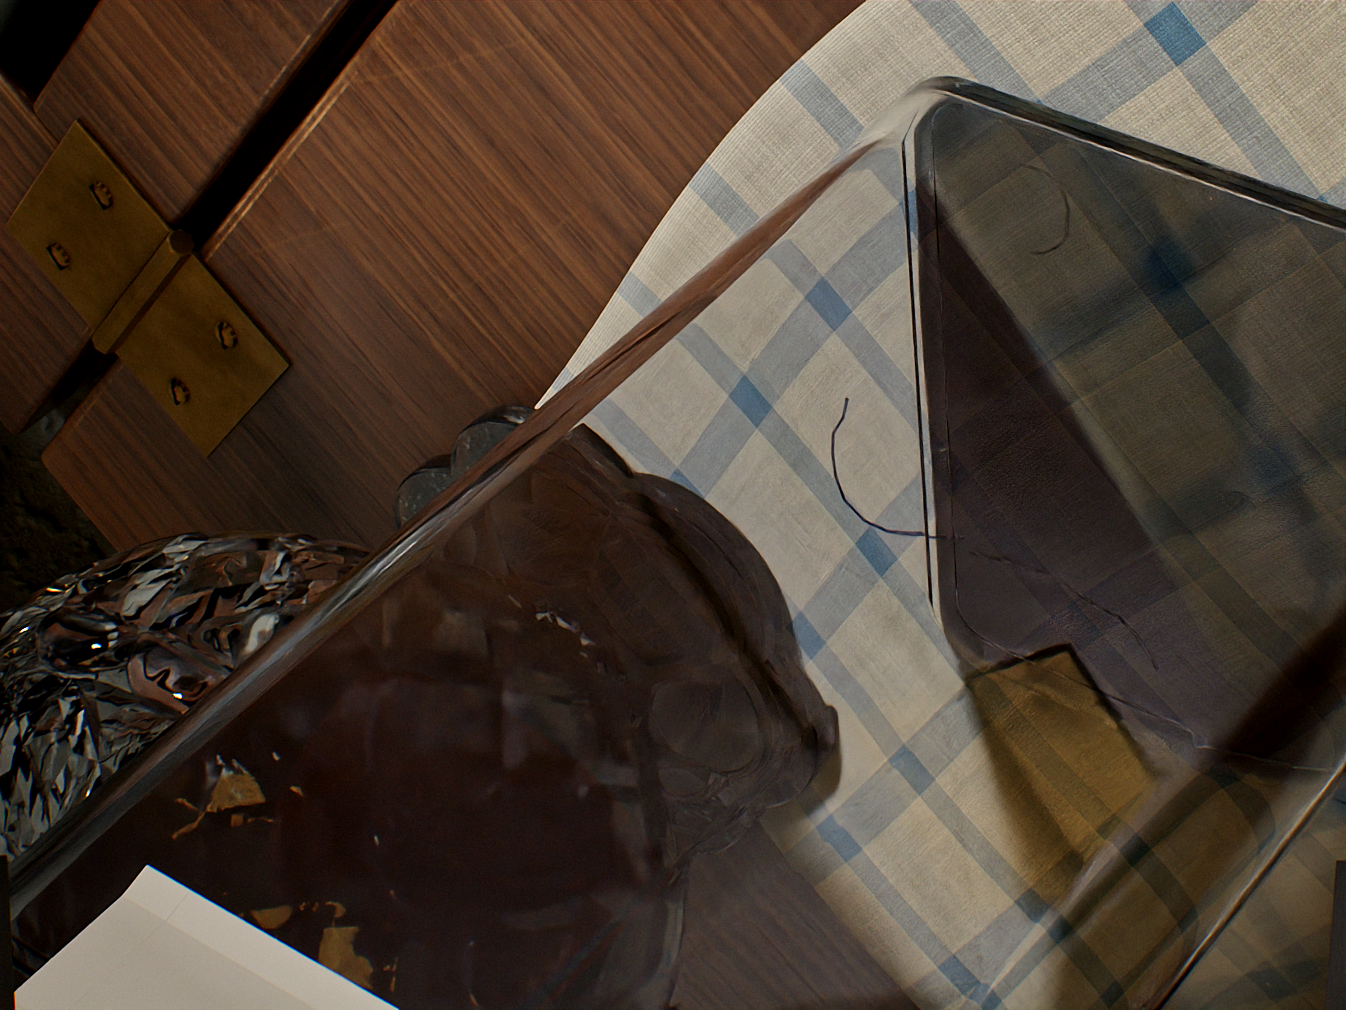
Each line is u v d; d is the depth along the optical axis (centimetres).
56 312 62.3
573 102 49.9
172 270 58.6
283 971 31.2
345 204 54.8
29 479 72.0
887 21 44.8
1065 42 43.1
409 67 51.9
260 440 60.3
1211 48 41.7
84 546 72.0
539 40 49.6
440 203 53.2
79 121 58.3
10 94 59.4
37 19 60.2
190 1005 31.0
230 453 61.2
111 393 62.7
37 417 65.7
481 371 54.9
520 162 51.4
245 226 57.0
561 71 49.7
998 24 43.7
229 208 61.2
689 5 47.2
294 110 57.1
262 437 60.2
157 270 58.7
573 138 50.3
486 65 50.7
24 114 59.4
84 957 31.5
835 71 46.0
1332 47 40.5
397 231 54.3
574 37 49.1
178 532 63.9
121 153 58.1
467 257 53.5
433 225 53.6
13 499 71.6
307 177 55.1
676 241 49.9
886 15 44.8
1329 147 41.4
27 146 59.9
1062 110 43.8
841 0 45.3
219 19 54.2
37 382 64.2
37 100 59.0
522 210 52.0
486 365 54.8
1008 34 43.7
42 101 58.8
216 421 60.7
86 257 60.4
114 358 67.0
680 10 47.4
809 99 46.6
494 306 53.8
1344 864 11.9
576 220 51.3
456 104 51.6
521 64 50.2
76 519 72.2
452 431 56.4
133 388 62.1
